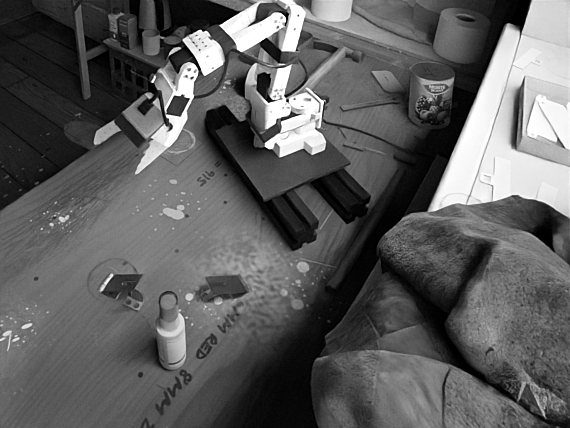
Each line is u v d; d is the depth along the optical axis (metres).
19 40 2.668
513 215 0.424
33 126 2.002
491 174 0.487
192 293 0.559
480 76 1.037
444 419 0.254
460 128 0.868
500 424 0.256
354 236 0.644
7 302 0.529
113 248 0.611
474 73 1.048
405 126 0.868
